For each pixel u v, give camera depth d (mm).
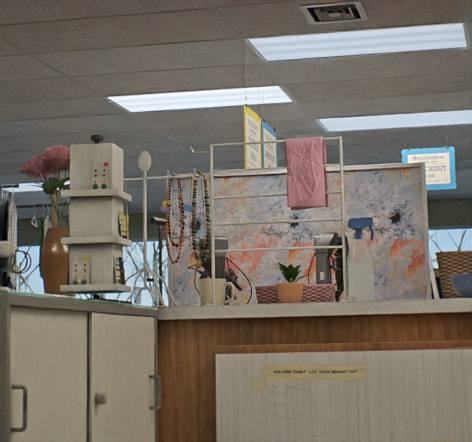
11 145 9856
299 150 3885
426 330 3581
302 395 3566
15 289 9301
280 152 10464
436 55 7121
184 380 3710
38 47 6752
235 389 3612
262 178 6047
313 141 3883
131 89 7866
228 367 3629
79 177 3611
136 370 3495
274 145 7432
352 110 8695
